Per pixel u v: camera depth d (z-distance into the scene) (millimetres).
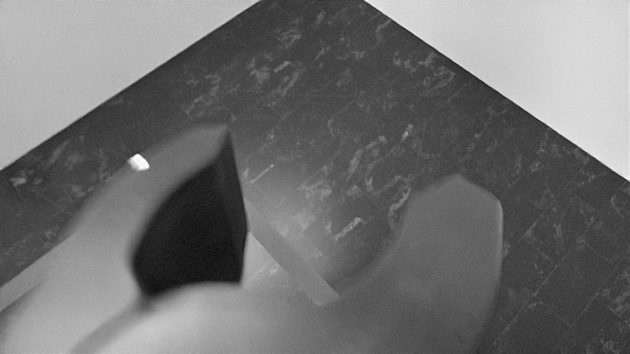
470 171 594
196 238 122
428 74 678
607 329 492
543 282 520
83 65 605
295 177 601
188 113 660
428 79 673
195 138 130
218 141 127
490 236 95
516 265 531
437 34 676
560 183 581
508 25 560
